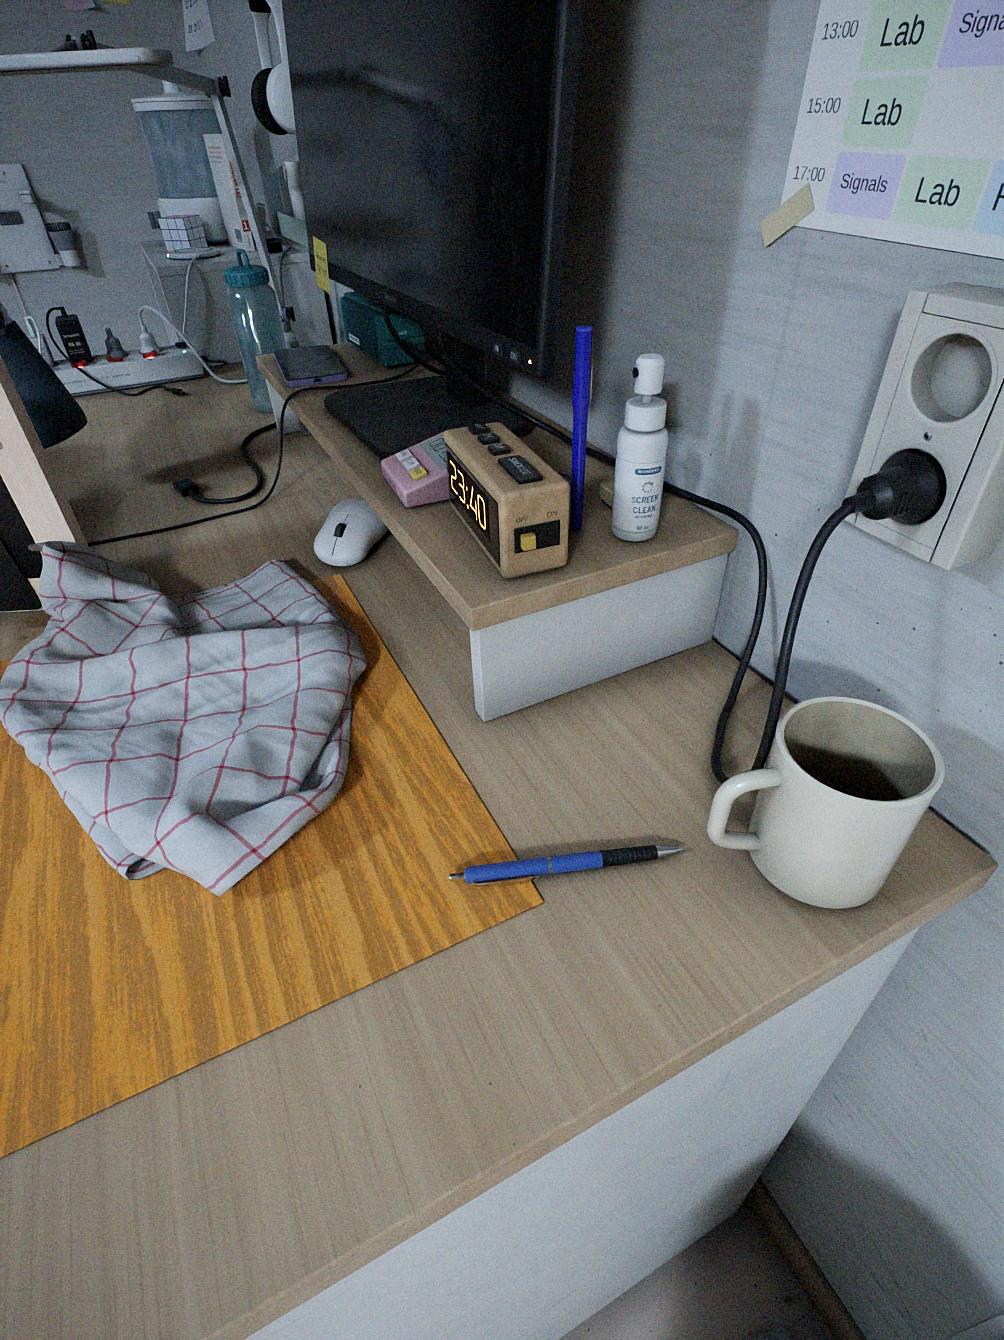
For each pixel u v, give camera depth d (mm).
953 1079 506
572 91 374
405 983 358
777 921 379
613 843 423
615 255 567
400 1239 290
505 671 490
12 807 457
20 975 366
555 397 720
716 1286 811
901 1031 540
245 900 397
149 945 377
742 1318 789
